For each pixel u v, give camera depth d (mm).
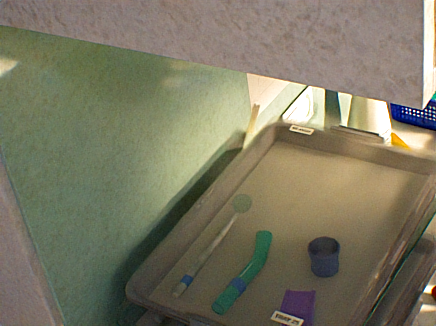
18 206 723
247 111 1045
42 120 716
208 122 967
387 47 407
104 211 828
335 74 436
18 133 693
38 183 731
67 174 764
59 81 724
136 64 817
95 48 756
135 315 867
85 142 776
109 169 819
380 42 408
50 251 767
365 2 398
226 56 471
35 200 732
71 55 729
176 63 879
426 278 941
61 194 763
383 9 395
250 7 440
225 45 466
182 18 472
